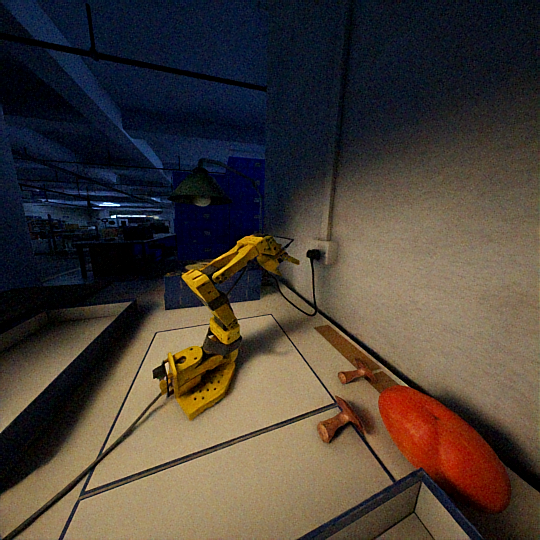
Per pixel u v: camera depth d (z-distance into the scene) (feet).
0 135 3.029
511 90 0.559
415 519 0.409
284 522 0.408
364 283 1.123
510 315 0.574
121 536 0.390
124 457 0.522
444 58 0.713
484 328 0.630
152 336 1.099
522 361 0.554
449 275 0.719
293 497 0.445
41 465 0.509
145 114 8.084
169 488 0.461
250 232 5.893
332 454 0.529
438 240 0.750
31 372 0.825
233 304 1.542
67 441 0.565
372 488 0.460
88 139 10.582
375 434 0.583
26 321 1.089
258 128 9.397
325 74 1.427
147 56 5.386
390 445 0.554
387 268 0.972
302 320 1.282
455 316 0.705
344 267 1.289
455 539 0.349
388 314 0.975
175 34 4.766
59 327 1.189
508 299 0.577
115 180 17.758
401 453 0.535
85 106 6.284
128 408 0.662
